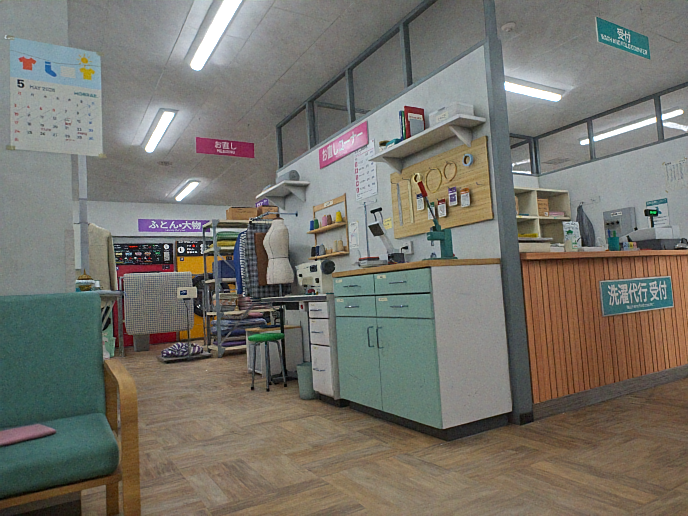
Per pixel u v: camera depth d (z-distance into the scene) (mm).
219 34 3299
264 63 3888
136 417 1274
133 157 6161
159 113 4740
